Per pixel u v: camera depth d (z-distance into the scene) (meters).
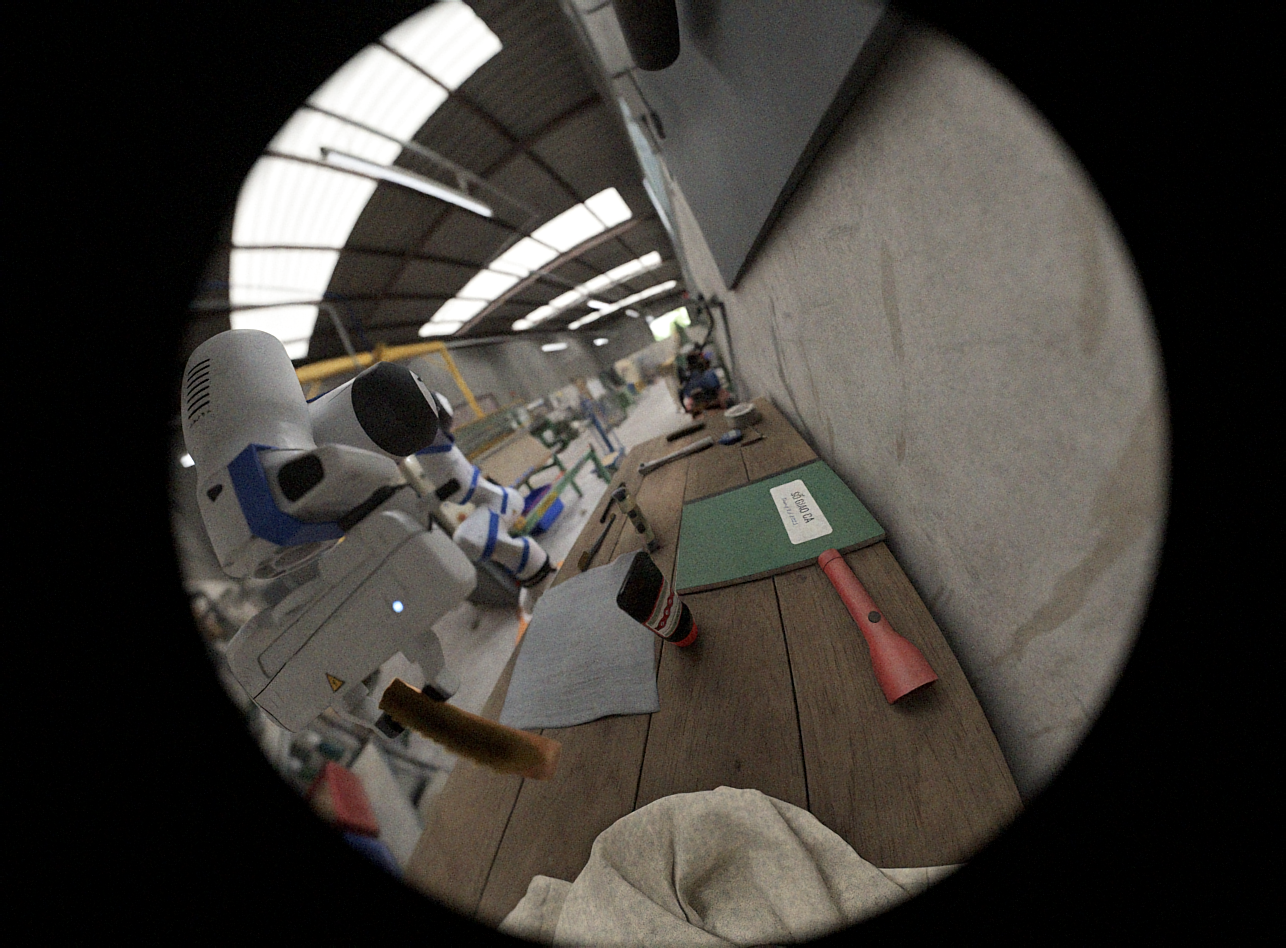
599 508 0.690
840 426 0.339
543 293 5.416
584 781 0.144
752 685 0.187
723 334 1.885
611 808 0.118
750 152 0.167
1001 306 0.061
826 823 0.069
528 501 3.021
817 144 0.102
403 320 3.093
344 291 1.627
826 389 0.345
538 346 8.710
